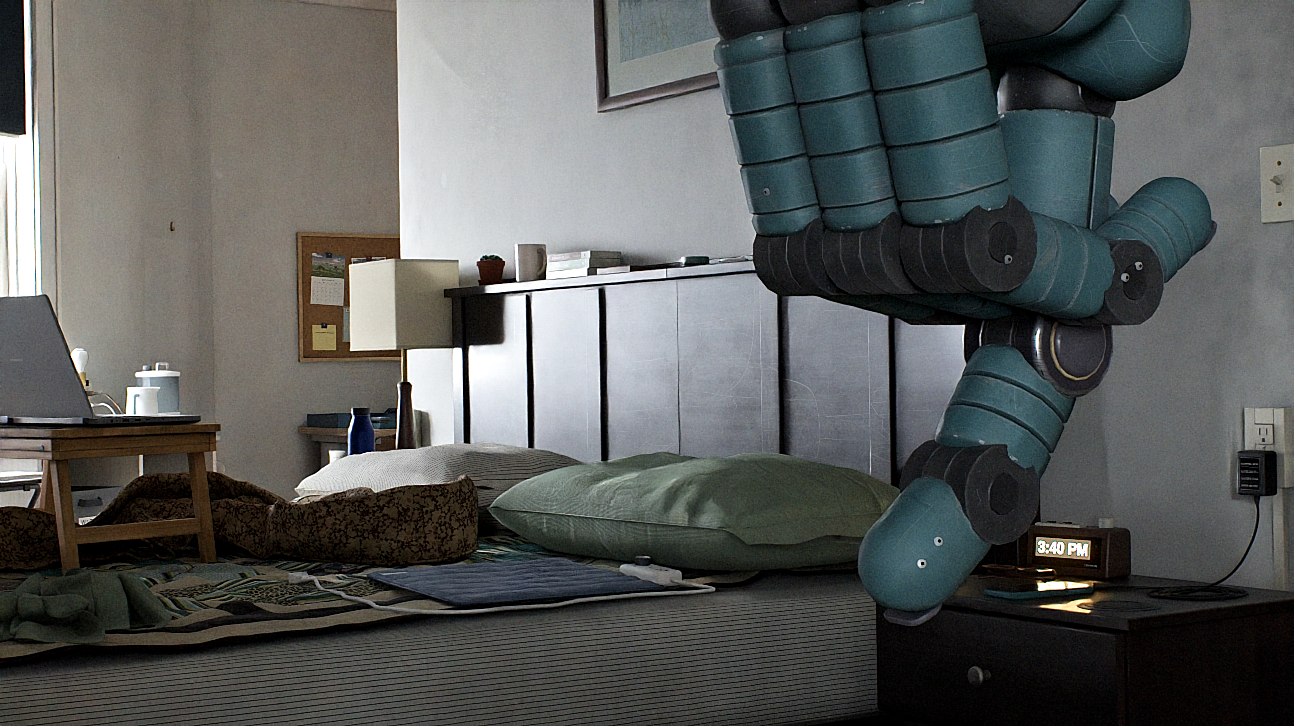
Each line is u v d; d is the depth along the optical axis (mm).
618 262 4322
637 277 4097
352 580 3181
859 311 3516
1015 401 589
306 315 7513
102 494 6131
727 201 4015
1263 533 2870
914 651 2873
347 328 7606
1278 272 2840
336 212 7601
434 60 5138
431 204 5165
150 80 6984
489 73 4881
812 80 561
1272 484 2787
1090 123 597
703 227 4090
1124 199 3092
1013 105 607
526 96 4722
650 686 2824
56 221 6462
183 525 3518
